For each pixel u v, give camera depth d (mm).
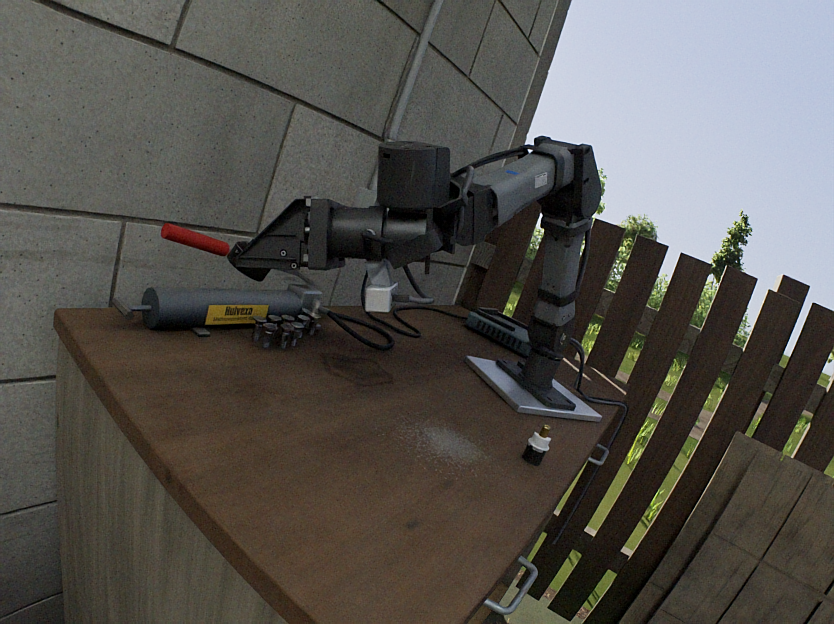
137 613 450
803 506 831
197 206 685
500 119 1334
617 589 1242
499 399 771
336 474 424
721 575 910
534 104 1464
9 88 404
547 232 718
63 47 430
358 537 350
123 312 522
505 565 368
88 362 445
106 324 537
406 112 987
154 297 561
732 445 1023
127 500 426
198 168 659
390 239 467
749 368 1058
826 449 932
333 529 350
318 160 844
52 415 595
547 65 1430
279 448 432
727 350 1093
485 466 532
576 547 1342
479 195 516
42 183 479
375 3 778
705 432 1123
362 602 285
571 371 1137
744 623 860
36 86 425
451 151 1190
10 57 392
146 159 585
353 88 835
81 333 489
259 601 306
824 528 800
